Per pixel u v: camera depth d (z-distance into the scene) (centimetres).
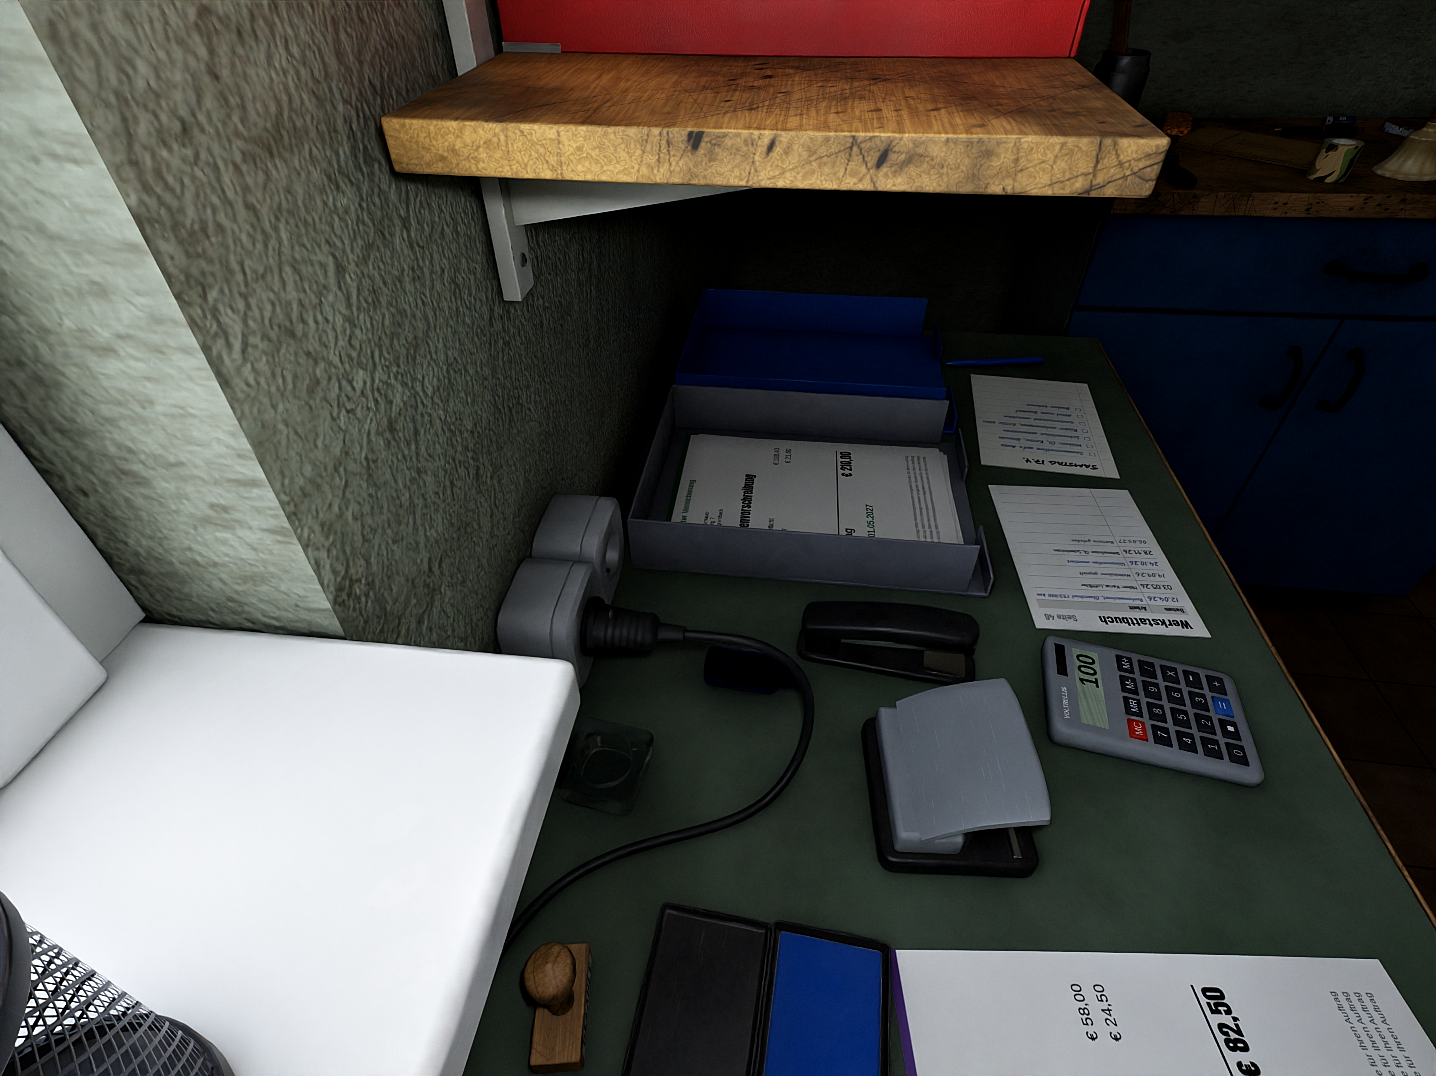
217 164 23.5
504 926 24.5
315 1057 20.4
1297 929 48.6
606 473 74.3
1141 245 123.7
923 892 50.0
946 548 67.1
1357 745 146.0
